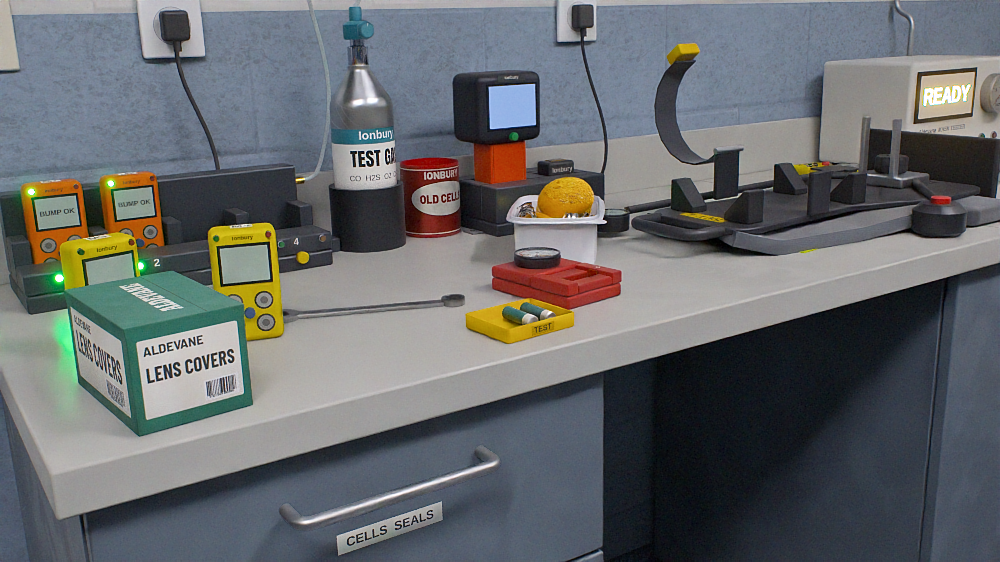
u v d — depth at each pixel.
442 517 0.926
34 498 1.080
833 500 1.596
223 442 0.767
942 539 1.464
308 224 1.330
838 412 1.557
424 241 1.425
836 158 2.014
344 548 0.871
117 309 0.784
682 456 1.898
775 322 1.115
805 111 2.058
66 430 0.773
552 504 1.003
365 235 1.357
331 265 1.294
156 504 0.765
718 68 1.891
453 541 0.940
